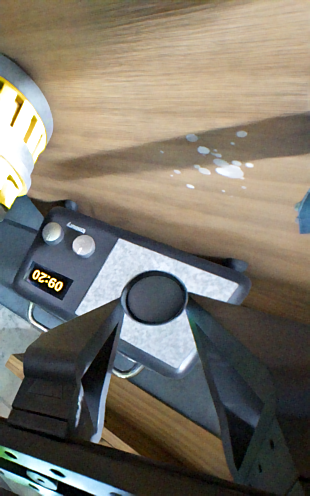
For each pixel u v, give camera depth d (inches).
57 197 13.18
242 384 3.09
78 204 12.66
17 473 3.23
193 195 7.54
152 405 16.75
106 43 4.67
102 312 4.17
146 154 6.89
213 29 3.73
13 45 5.73
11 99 6.46
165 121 5.62
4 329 25.30
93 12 4.30
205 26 3.74
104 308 4.37
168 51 4.29
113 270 11.24
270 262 8.89
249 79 4.09
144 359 10.86
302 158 4.87
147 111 5.60
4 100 6.44
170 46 4.21
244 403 2.95
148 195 8.74
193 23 3.78
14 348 24.38
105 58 4.95
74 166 9.38
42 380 3.09
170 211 9.01
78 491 2.81
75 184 10.74
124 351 11.31
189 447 15.44
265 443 2.08
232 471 2.92
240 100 4.45
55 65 5.67
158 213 9.56
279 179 5.56
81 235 11.37
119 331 4.73
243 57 3.86
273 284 10.32
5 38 5.66
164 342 10.36
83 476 2.12
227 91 4.42
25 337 23.80
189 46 4.07
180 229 9.87
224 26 3.64
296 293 10.07
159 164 7.01
